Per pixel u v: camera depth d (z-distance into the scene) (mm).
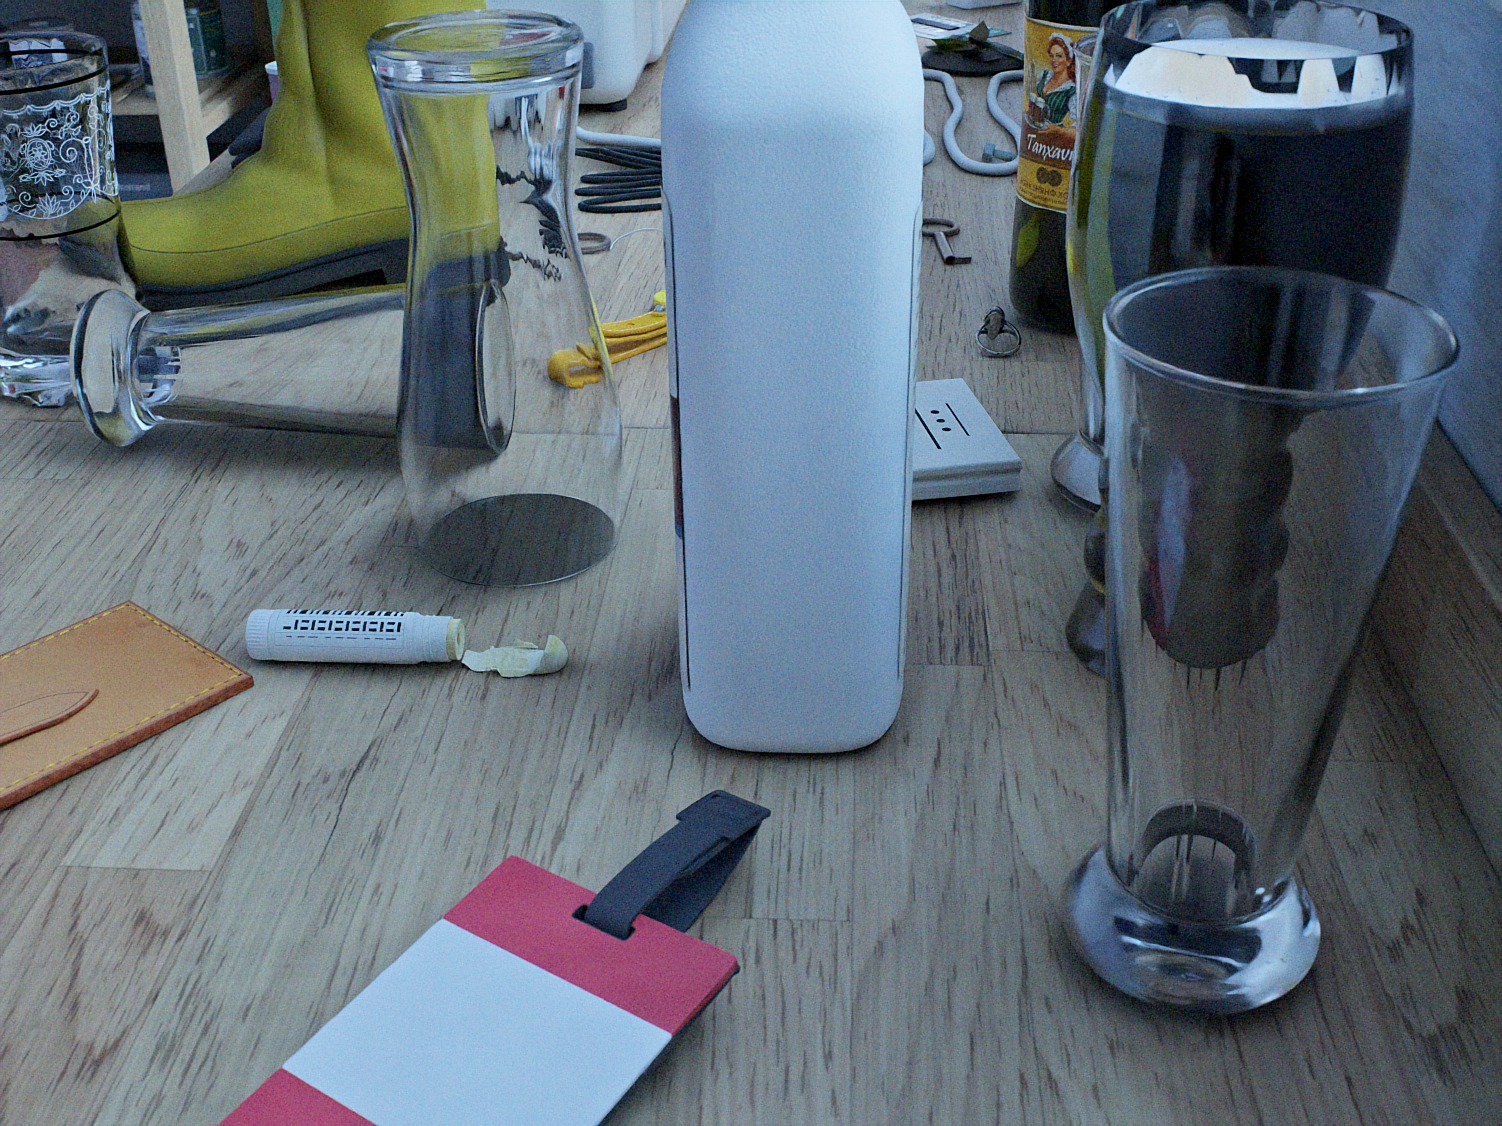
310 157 781
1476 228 503
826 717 469
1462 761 453
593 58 1057
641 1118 365
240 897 430
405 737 491
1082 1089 370
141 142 3229
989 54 1174
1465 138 513
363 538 597
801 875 435
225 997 399
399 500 622
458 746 486
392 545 592
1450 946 407
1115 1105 366
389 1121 351
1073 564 573
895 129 392
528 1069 360
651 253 856
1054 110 703
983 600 553
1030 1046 382
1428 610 483
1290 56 461
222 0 3085
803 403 421
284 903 428
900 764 476
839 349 414
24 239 669
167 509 618
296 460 653
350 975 405
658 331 743
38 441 672
